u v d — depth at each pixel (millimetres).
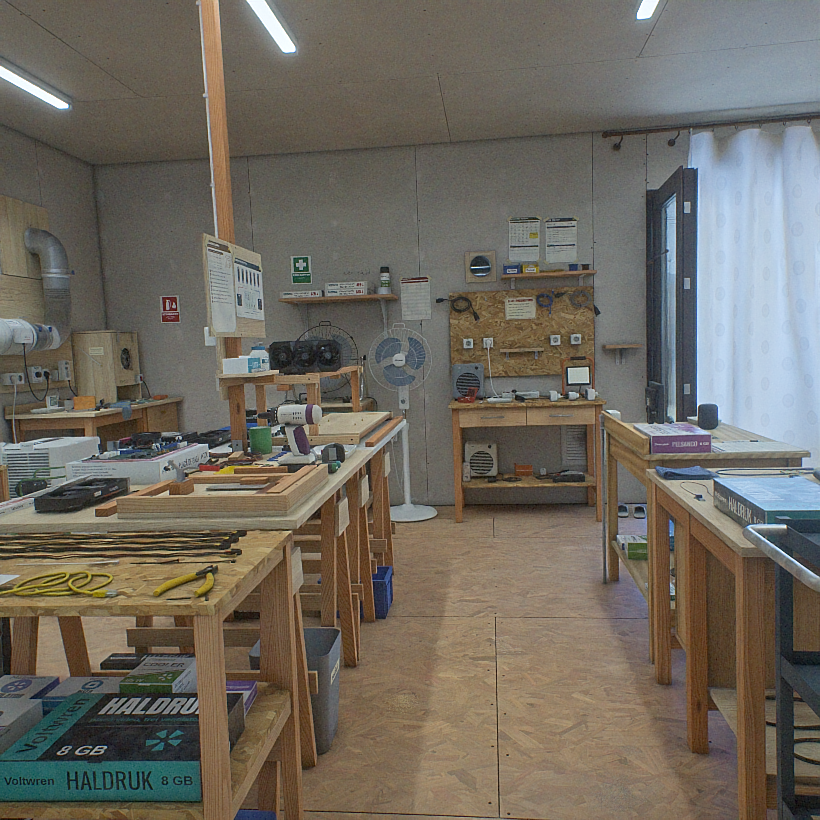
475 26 3072
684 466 2436
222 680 1127
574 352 4814
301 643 1861
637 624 2849
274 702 1458
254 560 1309
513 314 4833
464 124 4415
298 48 3227
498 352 4870
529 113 4257
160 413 4883
